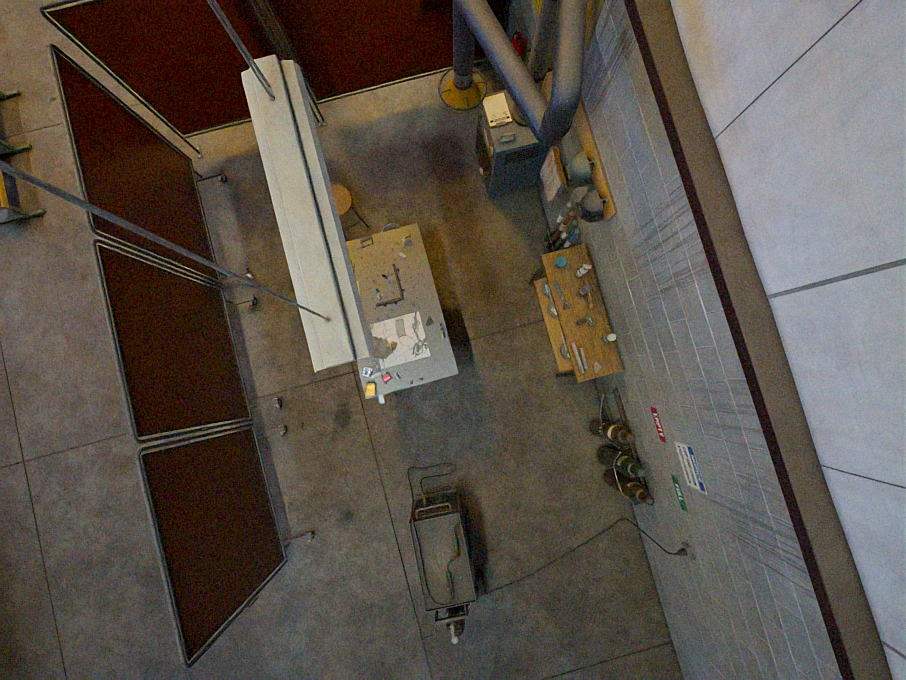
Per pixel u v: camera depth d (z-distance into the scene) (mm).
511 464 4526
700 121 2210
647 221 2724
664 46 2240
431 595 3596
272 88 1552
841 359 1815
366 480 4510
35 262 4672
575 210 3848
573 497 4503
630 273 3138
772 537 2339
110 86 4823
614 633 4403
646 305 3031
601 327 3730
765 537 2400
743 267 2154
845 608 2033
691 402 2789
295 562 4446
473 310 4646
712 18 1984
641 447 3820
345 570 4441
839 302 1758
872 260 1578
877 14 1356
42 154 4762
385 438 4542
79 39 3189
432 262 4684
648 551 4375
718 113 2120
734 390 2321
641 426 3692
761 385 2110
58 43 4859
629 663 4381
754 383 2144
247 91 1595
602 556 4459
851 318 1722
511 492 4505
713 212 2174
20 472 4506
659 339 2978
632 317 3299
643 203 2714
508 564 4450
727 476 2608
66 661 4367
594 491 4508
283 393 4574
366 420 4558
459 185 4750
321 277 1501
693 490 3080
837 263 1715
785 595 2363
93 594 4417
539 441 4545
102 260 2832
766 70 1790
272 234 4702
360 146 4780
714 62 2044
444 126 4800
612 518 4488
